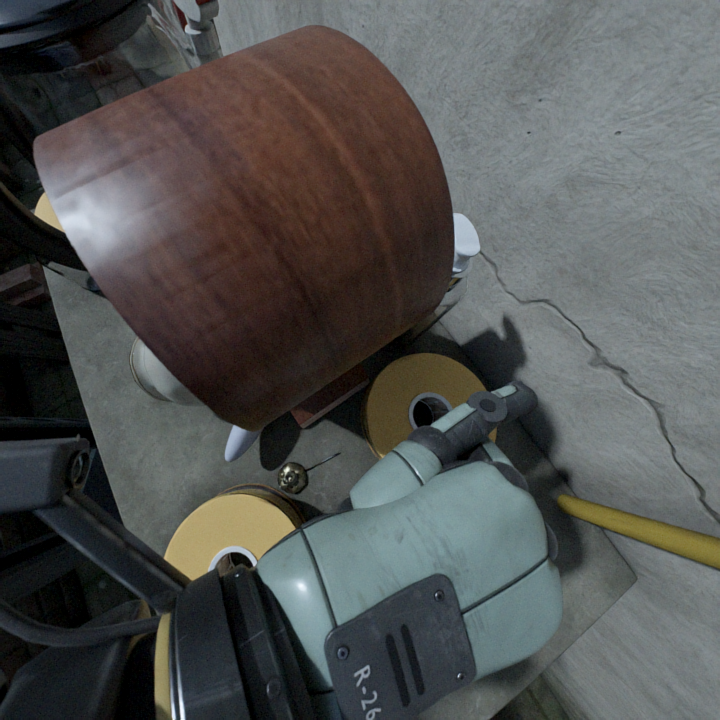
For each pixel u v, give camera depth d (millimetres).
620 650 335
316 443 280
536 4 114
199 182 58
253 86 65
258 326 66
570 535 251
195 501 265
